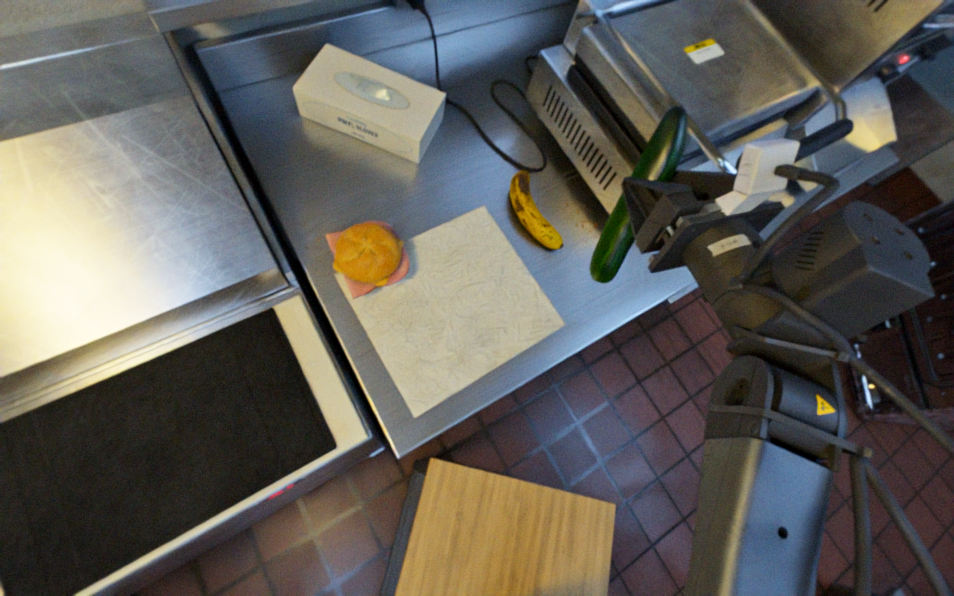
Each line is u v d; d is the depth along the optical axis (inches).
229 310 25.77
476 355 27.78
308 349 25.42
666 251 14.89
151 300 22.61
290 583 50.97
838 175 39.79
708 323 73.78
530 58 37.48
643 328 71.24
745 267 12.48
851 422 71.74
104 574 20.07
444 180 32.12
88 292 21.65
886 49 28.15
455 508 25.41
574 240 32.23
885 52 28.32
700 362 70.84
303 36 31.08
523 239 31.49
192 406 23.16
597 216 33.38
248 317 25.31
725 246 13.97
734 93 27.47
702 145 24.58
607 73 27.10
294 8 30.33
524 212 30.86
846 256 10.56
